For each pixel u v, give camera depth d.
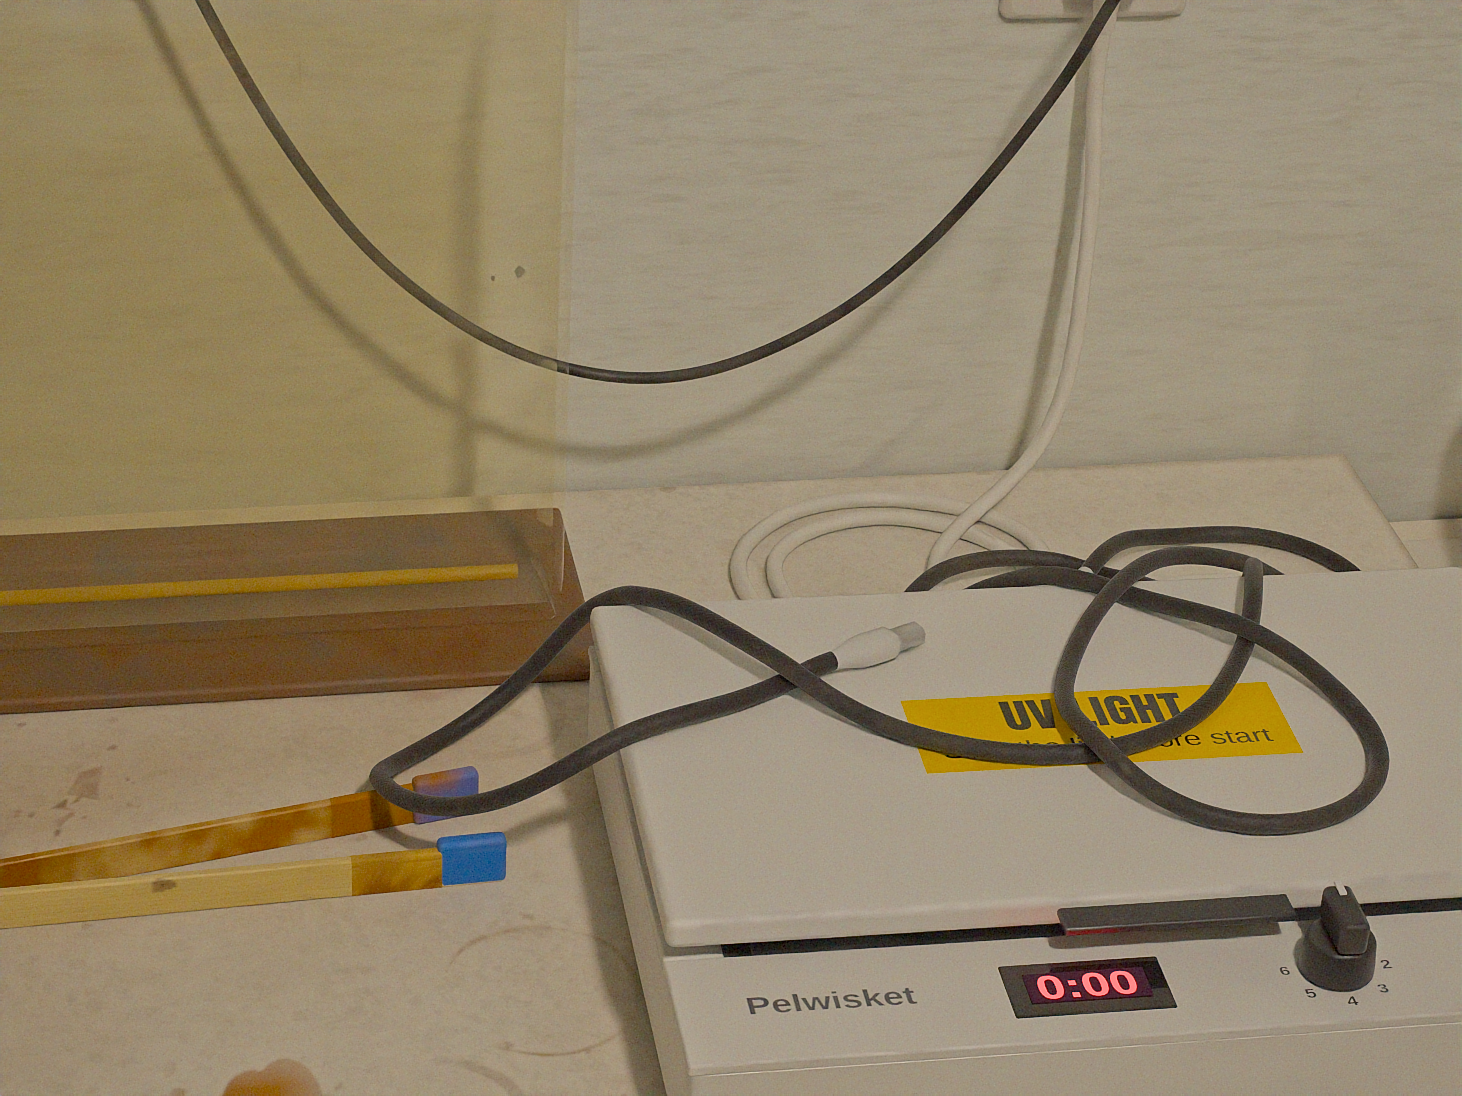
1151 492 1.342
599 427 1.324
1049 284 1.327
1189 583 1.170
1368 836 1.051
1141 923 1.013
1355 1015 1.002
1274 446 1.384
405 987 1.062
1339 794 1.069
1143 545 1.295
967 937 1.049
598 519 1.304
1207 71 1.292
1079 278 1.287
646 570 1.275
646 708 1.091
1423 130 1.321
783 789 1.057
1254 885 1.027
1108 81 1.286
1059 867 1.030
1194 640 1.140
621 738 1.069
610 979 1.070
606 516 1.306
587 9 1.234
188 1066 1.025
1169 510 1.331
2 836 1.117
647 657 1.115
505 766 1.164
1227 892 1.025
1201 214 1.323
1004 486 1.300
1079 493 1.338
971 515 1.296
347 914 1.091
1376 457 1.396
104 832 1.122
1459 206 1.342
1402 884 1.035
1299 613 1.158
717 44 1.250
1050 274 1.325
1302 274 1.345
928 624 1.140
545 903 1.101
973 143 1.290
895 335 1.326
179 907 1.086
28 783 1.143
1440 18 1.298
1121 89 1.289
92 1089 1.014
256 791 1.145
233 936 1.079
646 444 1.332
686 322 1.307
